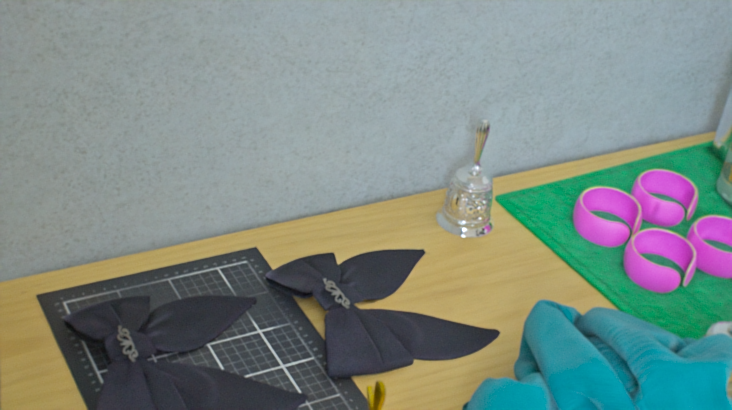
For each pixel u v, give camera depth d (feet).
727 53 4.695
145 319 3.338
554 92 4.336
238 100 3.663
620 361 2.924
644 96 4.596
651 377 2.763
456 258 3.828
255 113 3.723
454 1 3.862
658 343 2.851
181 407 3.039
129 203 3.682
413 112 4.050
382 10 3.739
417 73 3.959
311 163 3.955
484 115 4.226
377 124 4.000
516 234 3.983
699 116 4.836
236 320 3.432
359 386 3.266
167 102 3.540
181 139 3.641
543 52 4.192
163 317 3.374
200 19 3.435
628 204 4.077
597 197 4.112
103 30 3.303
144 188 3.677
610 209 4.127
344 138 3.964
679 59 4.574
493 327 3.548
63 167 3.491
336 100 3.854
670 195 4.266
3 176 3.409
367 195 4.166
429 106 4.071
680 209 4.049
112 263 3.613
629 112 4.606
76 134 3.449
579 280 3.798
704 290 3.802
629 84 4.513
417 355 3.383
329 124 3.897
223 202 3.864
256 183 3.887
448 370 3.361
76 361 3.214
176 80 3.512
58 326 3.327
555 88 4.326
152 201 3.721
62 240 3.637
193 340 3.312
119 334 3.181
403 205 4.059
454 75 4.046
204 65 3.530
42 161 3.444
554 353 2.995
